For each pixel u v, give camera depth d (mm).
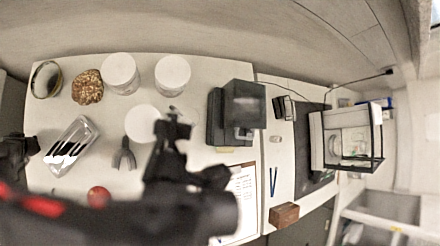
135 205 90
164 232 74
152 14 293
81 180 326
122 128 389
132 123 313
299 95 643
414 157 542
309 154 632
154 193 121
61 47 301
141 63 423
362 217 571
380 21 187
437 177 332
